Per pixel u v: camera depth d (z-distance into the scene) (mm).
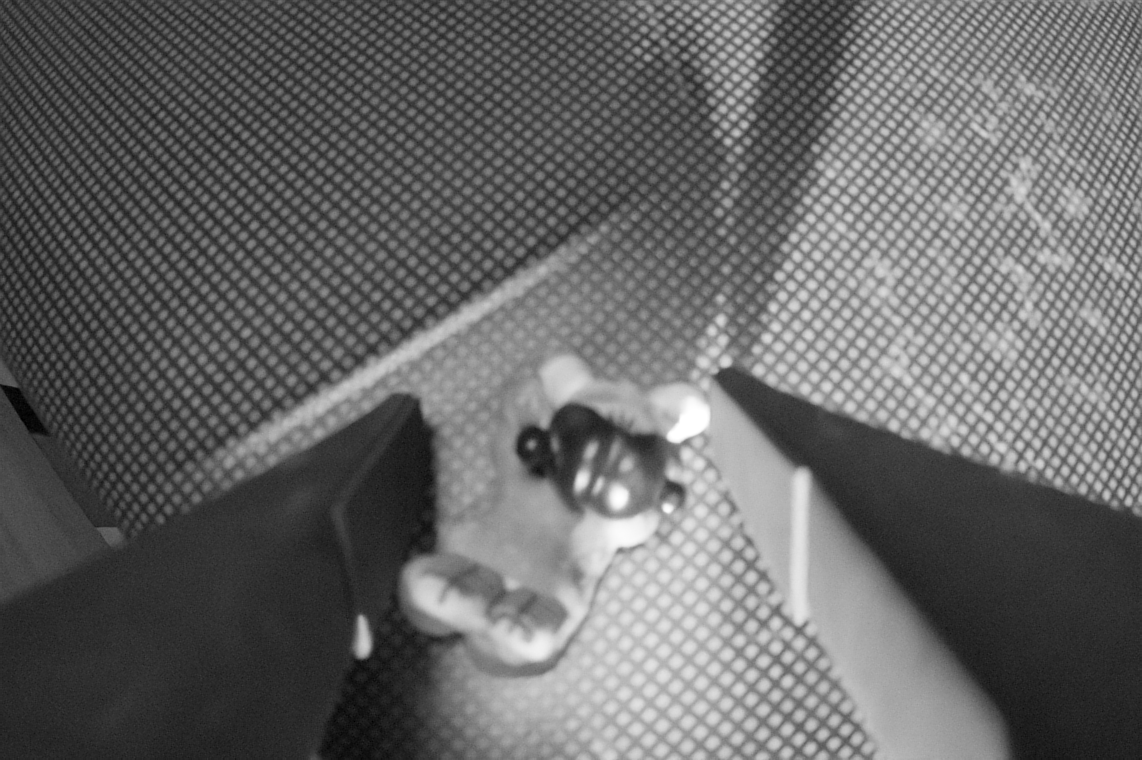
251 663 57
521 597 109
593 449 112
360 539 87
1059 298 144
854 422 93
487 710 128
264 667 58
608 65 164
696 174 156
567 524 123
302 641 68
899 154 155
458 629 117
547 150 159
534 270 152
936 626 51
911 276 147
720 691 128
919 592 55
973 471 72
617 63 164
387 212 157
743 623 131
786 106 159
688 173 156
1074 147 153
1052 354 141
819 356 144
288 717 61
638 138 159
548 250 153
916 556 58
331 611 77
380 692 130
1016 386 140
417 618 115
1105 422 136
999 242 148
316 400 146
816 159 155
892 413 140
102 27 179
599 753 125
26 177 165
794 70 161
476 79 165
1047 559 52
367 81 167
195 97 169
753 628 131
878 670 61
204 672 51
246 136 165
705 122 159
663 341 147
